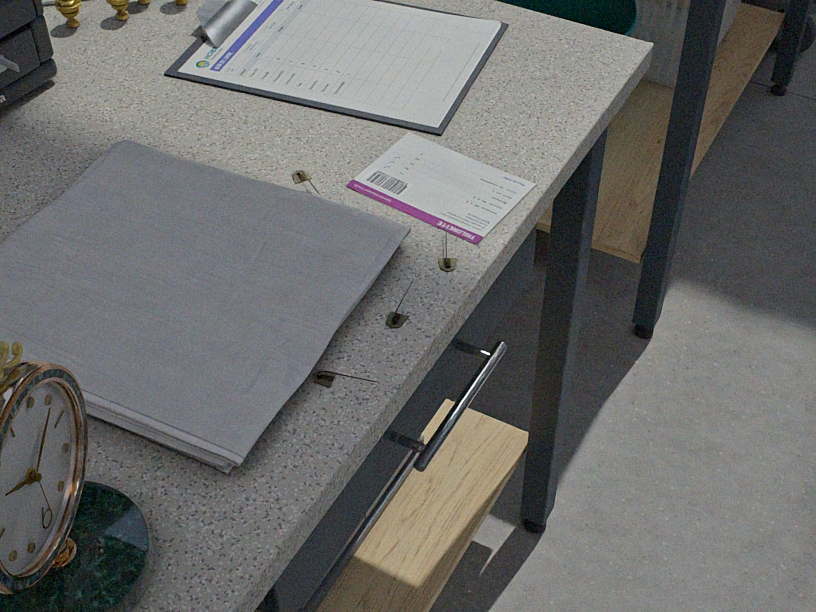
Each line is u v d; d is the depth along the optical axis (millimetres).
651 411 2049
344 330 945
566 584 1796
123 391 873
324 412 882
